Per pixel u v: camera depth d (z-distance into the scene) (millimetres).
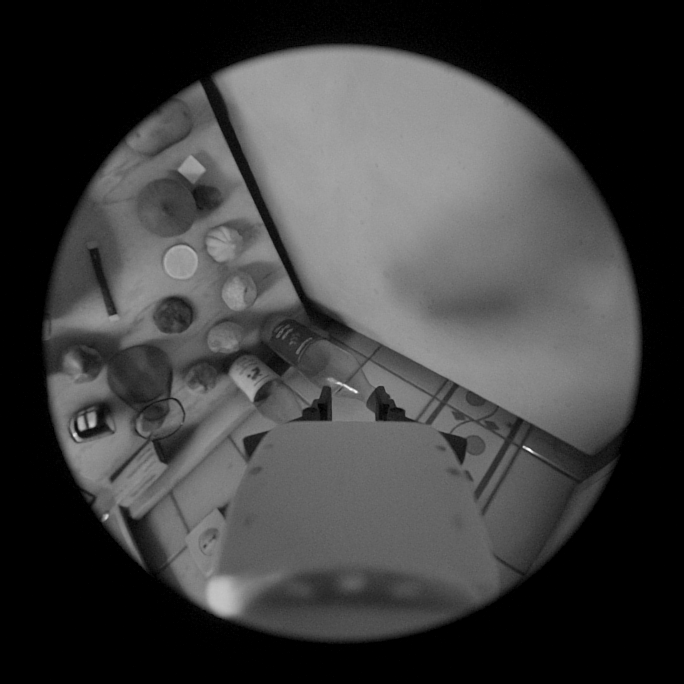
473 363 346
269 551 67
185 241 359
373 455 112
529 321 241
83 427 312
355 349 560
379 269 351
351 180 278
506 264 221
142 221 283
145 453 418
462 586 52
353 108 213
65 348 294
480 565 62
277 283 504
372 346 553
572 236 166
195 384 426
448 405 432
